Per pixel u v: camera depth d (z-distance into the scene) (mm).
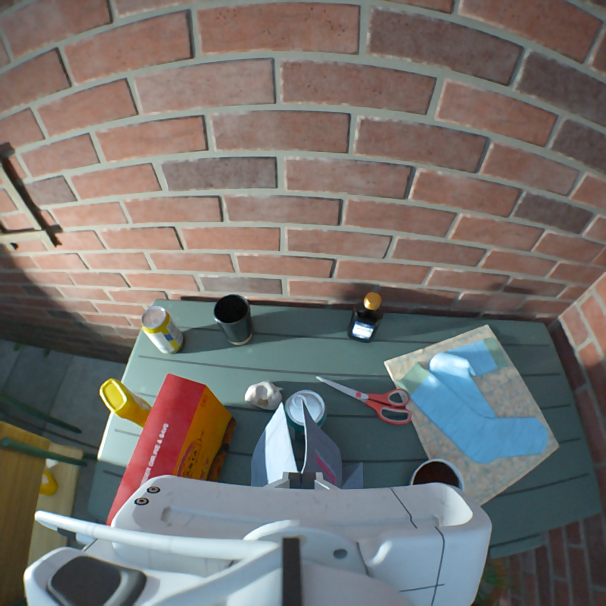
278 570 58
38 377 1127
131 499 118
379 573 82
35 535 421
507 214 443
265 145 393
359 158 404
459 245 524
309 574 56
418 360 595
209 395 359
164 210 499
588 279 544
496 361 580
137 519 101
